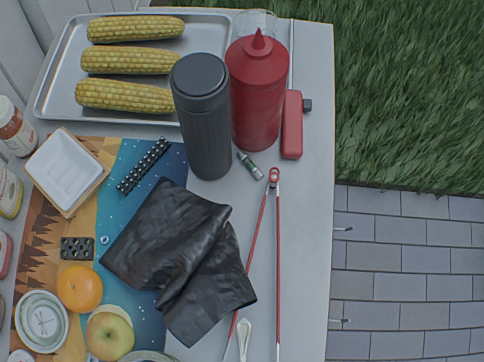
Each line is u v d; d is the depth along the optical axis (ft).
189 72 1.488
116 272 1.924
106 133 2.239
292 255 2.024
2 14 2.390
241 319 1.906
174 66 1.501
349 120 5.524
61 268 1.966
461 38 5.953
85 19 2.490
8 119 1.854
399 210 5.101
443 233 4.998
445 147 5.424
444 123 5.561
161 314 1.904
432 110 5.630
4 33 2.499
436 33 5.853
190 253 1.809
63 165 2.079
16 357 1.738
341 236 4.972
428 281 4.777
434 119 5.577
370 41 5.712
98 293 1.824
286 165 2.189
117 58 2.242
